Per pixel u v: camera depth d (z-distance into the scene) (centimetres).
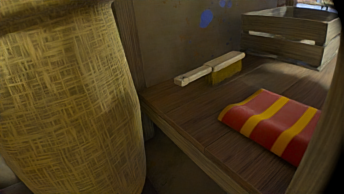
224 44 76.2
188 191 42.7
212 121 35.2
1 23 16.1
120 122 29.0
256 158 25.9
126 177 32.8
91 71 23.1
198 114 37.8
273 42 56.7
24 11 16.3
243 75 51.3
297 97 37.7
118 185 31.2
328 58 49.3
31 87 19.6
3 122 20.1
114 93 27.2
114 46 27.4
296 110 32.2
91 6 21.9
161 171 49.2
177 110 40.2
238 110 33.2
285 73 48.8
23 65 18.6
